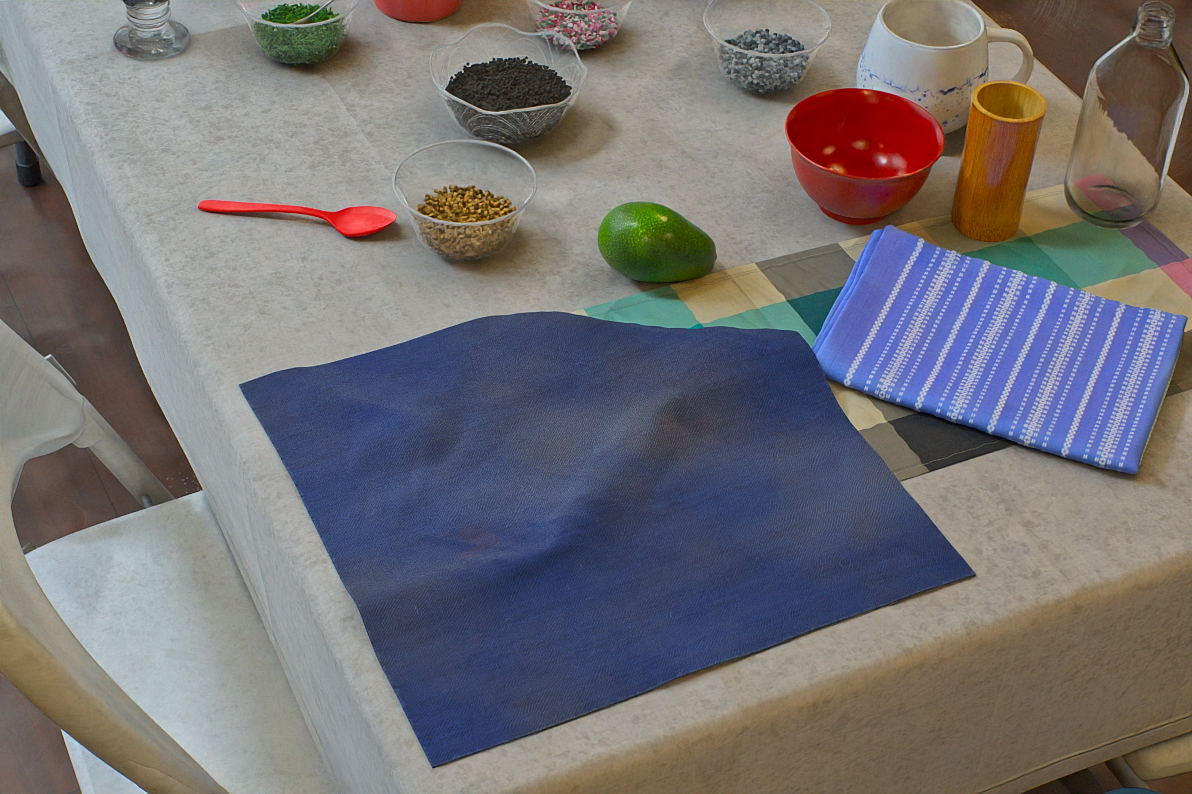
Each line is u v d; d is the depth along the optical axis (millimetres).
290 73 1686
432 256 1512
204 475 1550
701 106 1674
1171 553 1312
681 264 1470
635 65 1716
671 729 1189
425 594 1246
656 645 1233
